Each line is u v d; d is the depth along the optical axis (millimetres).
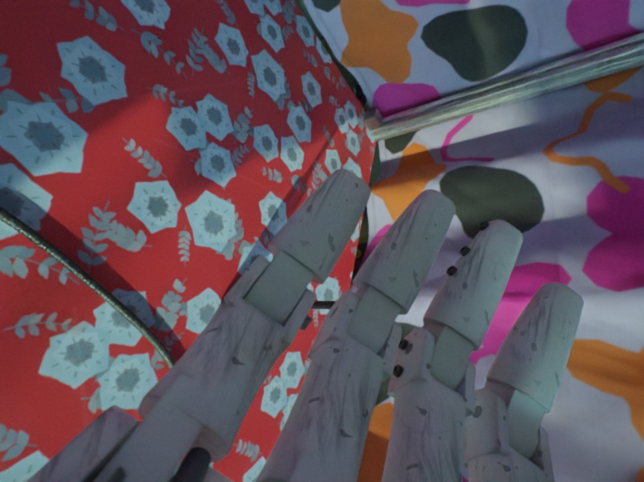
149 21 214
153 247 205
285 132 313
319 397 56
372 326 71
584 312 260
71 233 171
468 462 72
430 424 62
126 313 185
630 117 314
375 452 313
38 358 157
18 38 161
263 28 300
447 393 68
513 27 344
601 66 319
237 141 265
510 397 76
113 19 197
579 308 83
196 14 244
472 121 404
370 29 363
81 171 177
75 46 180
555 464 243
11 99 157
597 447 238
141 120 205
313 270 67
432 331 81
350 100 418
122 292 188
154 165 209
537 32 340
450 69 393
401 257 75
